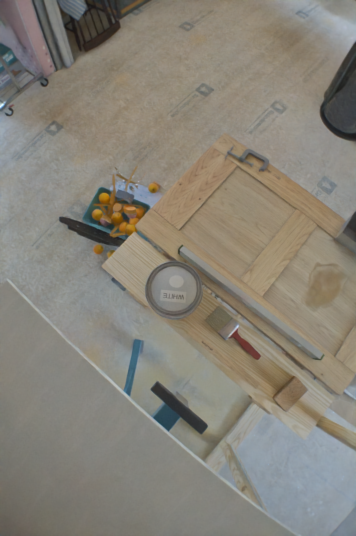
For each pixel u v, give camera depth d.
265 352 0.958
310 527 1.437
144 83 2.158
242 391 1.636
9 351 0.484
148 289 0.819
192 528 0.416
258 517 0.419
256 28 2.324
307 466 1.529
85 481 0.435
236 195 1.085
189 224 1.058
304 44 2.281
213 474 0.437
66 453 0.445
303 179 1.952
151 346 1.698
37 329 0.493
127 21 2.350
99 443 0.450
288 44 2.276
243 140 2.026
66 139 2.039
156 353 1.688
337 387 0.913
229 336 0.959
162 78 2.169
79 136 2.043
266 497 1.492
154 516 0.421
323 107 2.041
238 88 2.143
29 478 0.434
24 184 1.955
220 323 0.969
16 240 1.858
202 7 2.398
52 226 1.879
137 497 0.429
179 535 0.413
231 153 1.105
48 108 2.112
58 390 0.469
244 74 2.179
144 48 2.256
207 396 1.631
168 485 0.434
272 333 0.957
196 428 0.467
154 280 0.828
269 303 0.981
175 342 1.701
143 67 2.200
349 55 1.625
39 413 0.460
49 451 0.446
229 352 0.959
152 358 1.682
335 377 0.921
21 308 0.502
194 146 2.013
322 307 0.984
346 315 0.977
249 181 1.098
